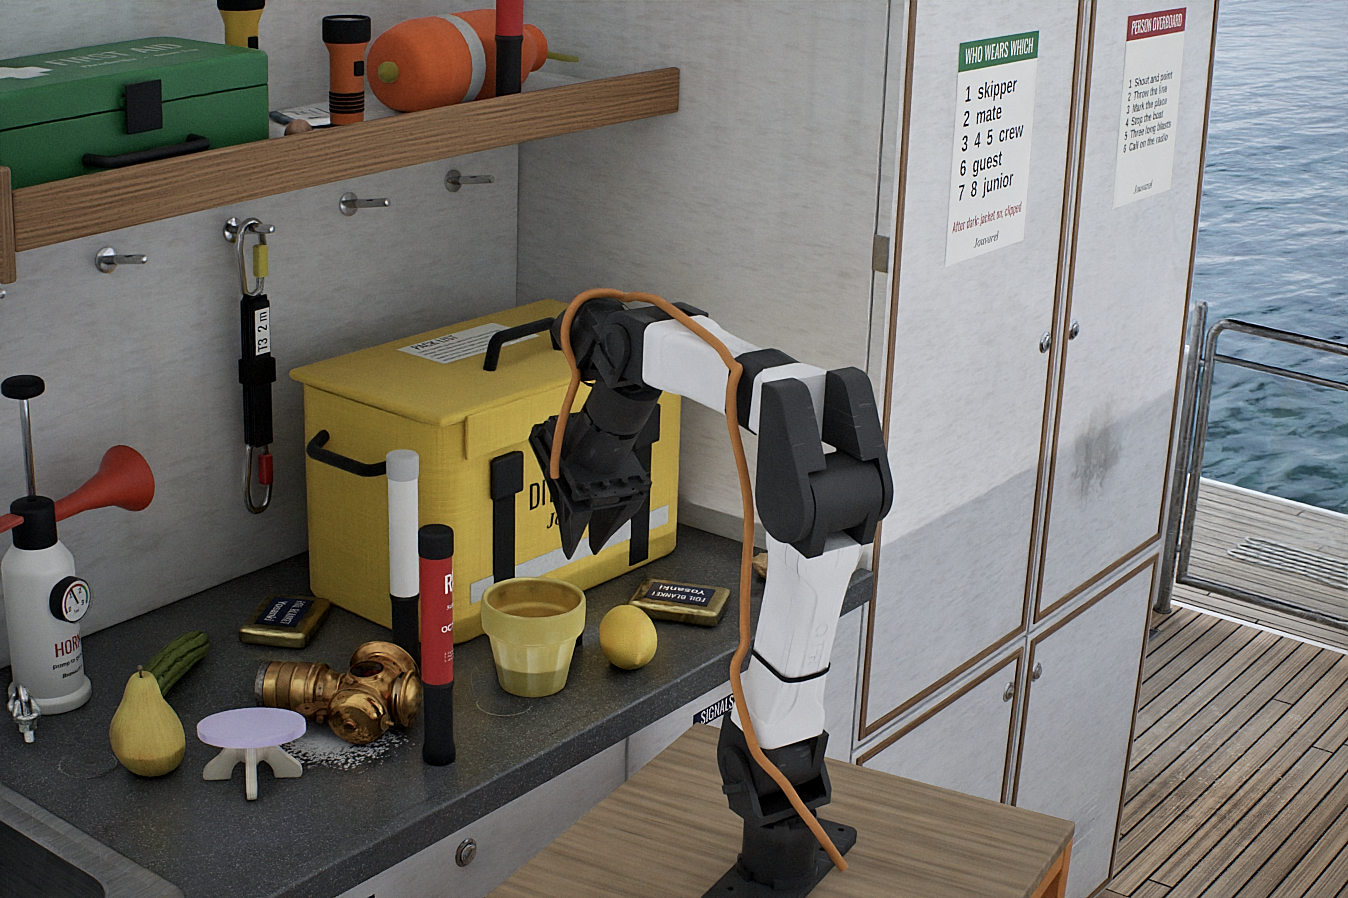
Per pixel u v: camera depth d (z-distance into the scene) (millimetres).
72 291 1958
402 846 1718
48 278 1930
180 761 1805
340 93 1962
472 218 2409
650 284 2375
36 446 1967
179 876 1644
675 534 2347
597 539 1895
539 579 2030
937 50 2143
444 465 2018
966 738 2621
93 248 1966
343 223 2239
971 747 2642
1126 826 3554
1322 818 3581
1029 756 2810
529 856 1895
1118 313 2689
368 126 1897
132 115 1739
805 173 2198
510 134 2062
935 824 1819
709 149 2270
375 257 2293
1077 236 2523
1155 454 2919
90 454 2026
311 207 2194
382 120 1912
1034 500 2610
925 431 2322
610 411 1776
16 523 1839
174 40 1924
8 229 1595
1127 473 2848
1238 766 3773
